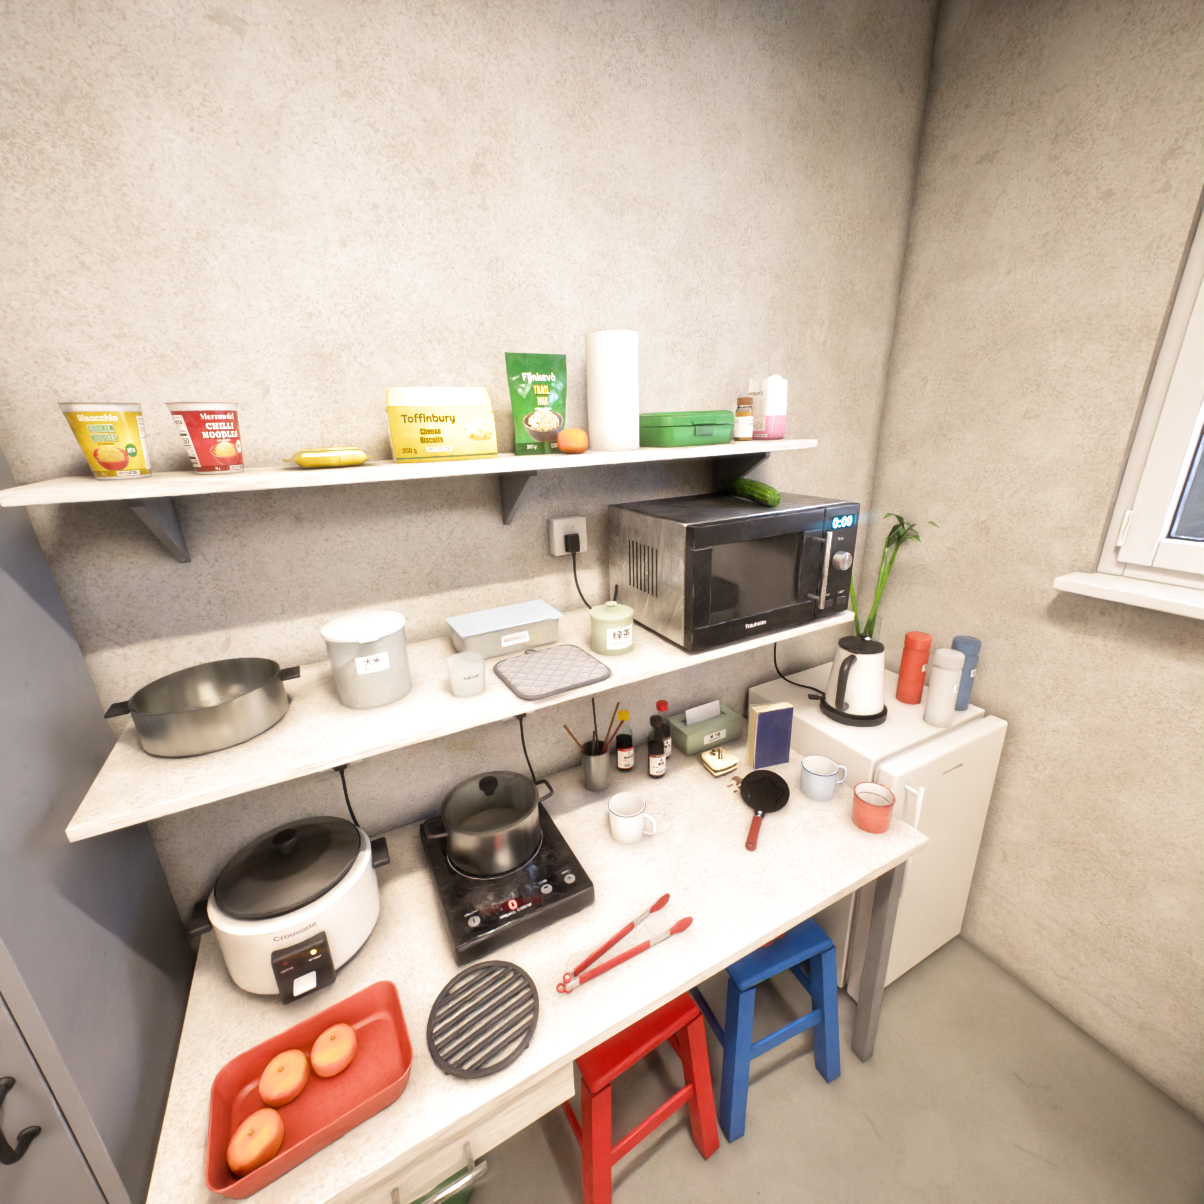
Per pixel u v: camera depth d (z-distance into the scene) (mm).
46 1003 686
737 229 1333
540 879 1102
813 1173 1294
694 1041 1209
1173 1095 1417
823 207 1431
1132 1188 1267
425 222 1028
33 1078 687
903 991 1677
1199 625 1206
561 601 1385
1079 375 1306
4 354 829
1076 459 1338
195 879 1157
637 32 1112
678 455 1148
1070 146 1255
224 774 785
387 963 1007
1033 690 1511
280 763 805
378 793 1295
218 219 896
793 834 1276
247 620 1069
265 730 892
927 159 1512
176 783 770
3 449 855
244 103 875
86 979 777
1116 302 1230
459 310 1094
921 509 1691
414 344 1073
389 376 1068
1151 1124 1373
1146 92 1143
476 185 1050
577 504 1332
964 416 1538
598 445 1162
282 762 807
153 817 730
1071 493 1358
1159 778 1313
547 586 1355
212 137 868
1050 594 1434
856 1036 1501
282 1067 812
